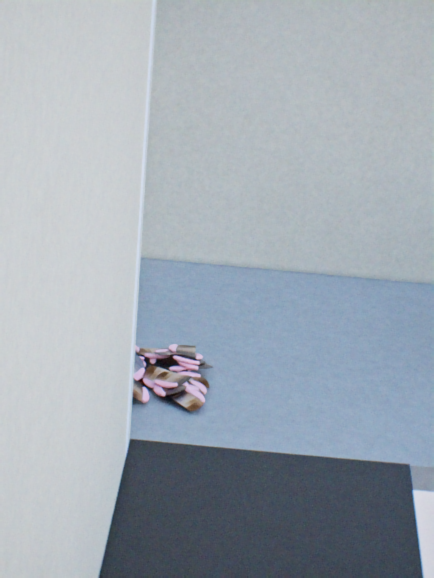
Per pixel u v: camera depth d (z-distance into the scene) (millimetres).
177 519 4298
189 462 4618
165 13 5810
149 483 4479
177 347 5269
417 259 6146
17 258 2117
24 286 2208
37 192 2251
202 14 5804
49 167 2355
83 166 2813
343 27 5790
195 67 5888
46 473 2668
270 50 5844
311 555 4169
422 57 5817
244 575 4050
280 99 5919
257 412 4985
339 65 5850
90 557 3696
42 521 2668
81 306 3002
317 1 5756
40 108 2198
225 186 6073
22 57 1989
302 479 4570
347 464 4679
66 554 3123
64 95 2448
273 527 4296
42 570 2726
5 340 2075
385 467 4678
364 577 4081
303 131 5964
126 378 4368
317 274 6187
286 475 4586
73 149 2637
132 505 4352
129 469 4549
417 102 5889
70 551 3200
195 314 5708
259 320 5700
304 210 6093
